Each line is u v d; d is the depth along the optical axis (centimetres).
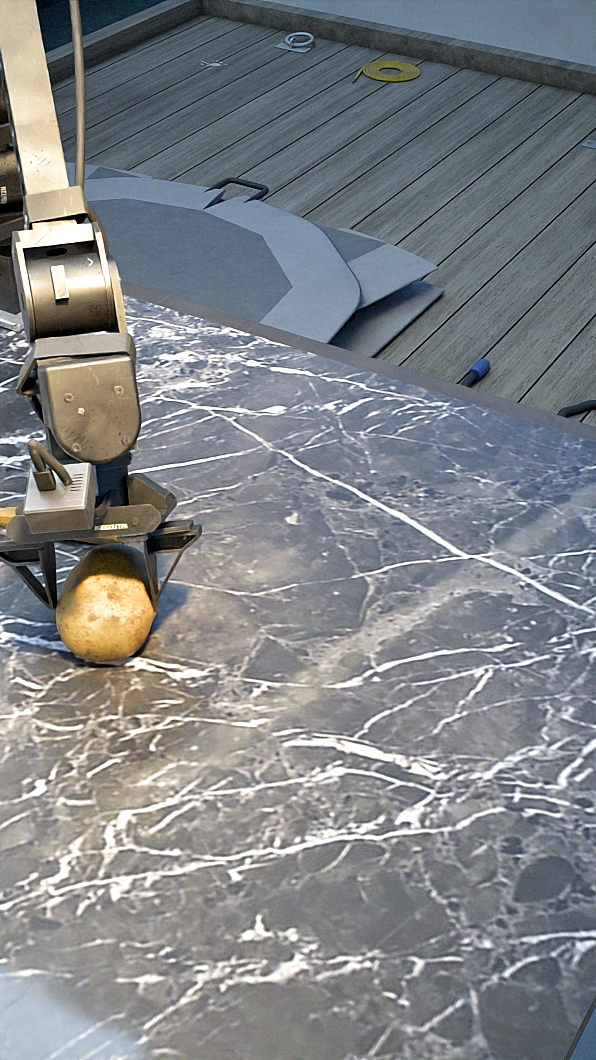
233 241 332.1
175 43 488.8
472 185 395.1
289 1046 80.2
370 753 98.8
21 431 130.9
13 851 91.2
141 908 87.8
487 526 120.4
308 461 127.8
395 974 84.3
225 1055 79.7
